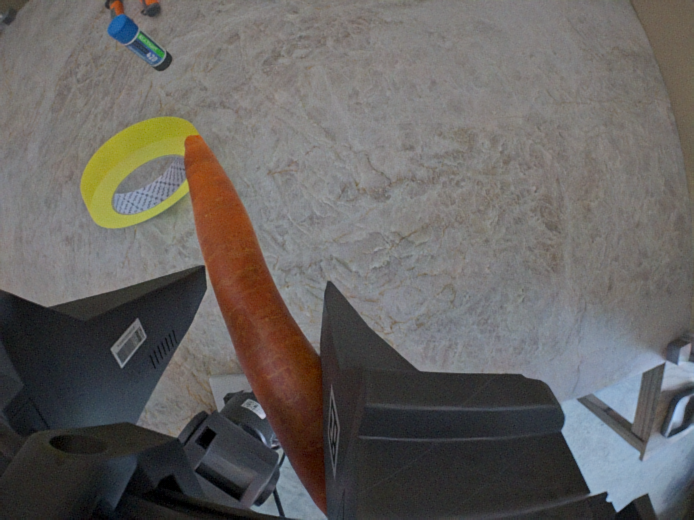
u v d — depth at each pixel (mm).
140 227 312
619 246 285
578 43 266
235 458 188
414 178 293
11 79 308
